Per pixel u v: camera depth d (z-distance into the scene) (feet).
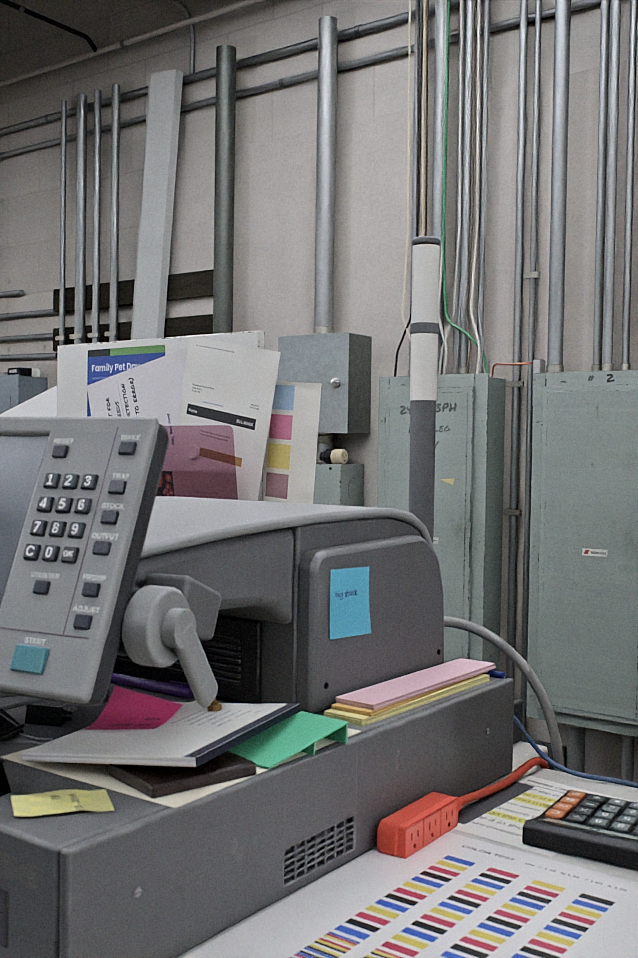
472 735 3.950
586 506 8.529
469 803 3.863
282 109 11.093
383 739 3.432
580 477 8.556
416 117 9.792
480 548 9.182
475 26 9.682
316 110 10.818
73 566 2.808
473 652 9.240
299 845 3.135
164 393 6.194
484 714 4.027
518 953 2.697
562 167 8.803
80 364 6.661
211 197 11.646
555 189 8.823
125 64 12.556
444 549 9.347
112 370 6.473
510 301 9.435
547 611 8.751
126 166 12.572
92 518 2.842
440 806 3.508
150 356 6.266
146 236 11.952
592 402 8.485
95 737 3.083
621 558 8.356
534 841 3.429
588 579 8.527
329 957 2.661
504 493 9.499
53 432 3.024
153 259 11.888
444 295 9.509
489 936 2.790
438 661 4.284
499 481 9.431
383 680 3.942
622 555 8.350
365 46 10.434
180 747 2.858
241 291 11.396
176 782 2.752
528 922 2.877
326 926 2.834
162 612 2.778
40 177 13.562
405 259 9.787
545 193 9.213
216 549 3.264
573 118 9.044
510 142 9.412
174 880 2.638
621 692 8.372
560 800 3.743
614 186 8.553
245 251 11.353
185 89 11.956
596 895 3.060
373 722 3.520
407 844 3.319
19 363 13.885
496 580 9.442
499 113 9.474
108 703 3.351
